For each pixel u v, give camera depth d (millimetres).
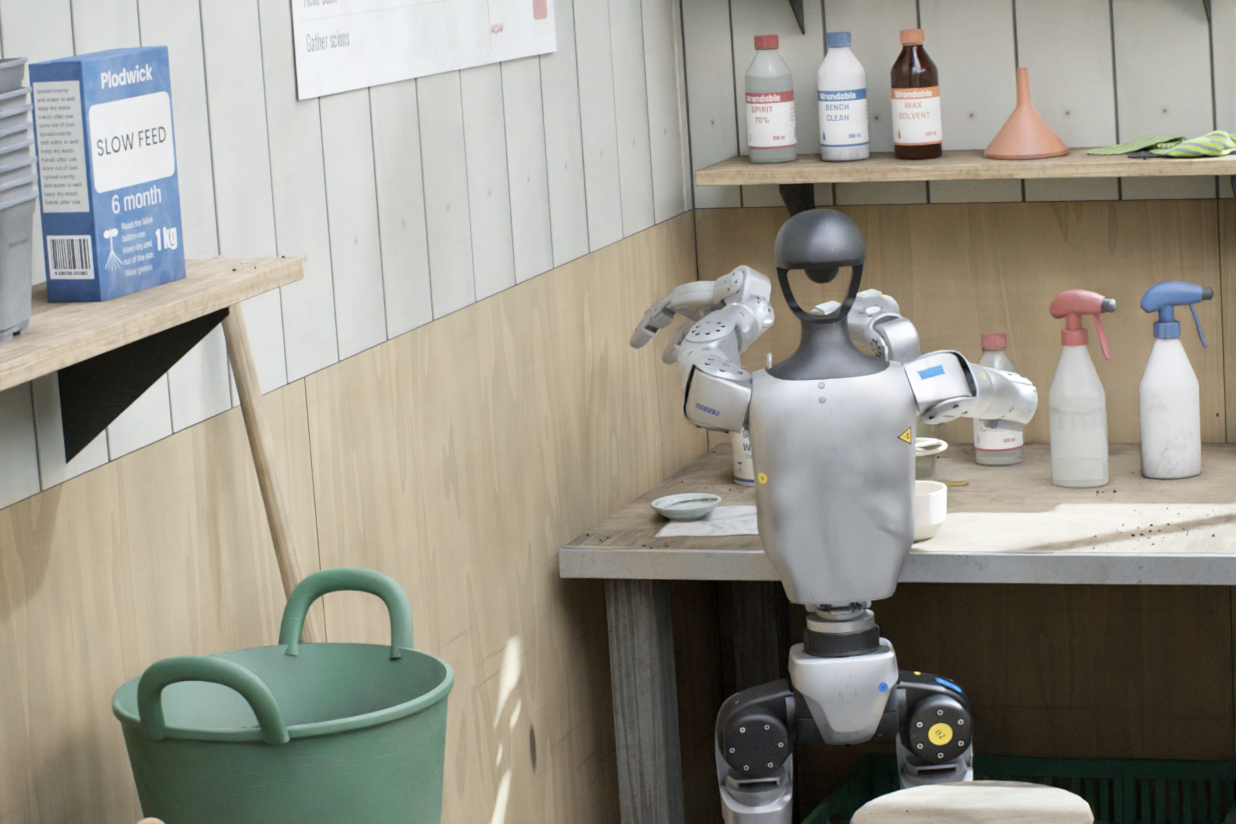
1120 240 4982
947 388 4238
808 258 4169
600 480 4790
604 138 4809
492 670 4398
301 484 3844
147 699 3076
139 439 3469
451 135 4269
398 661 3335
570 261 4686
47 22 3281
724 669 5313
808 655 4297
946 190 5054
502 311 4435
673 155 5101
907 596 5193
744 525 4631
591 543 4585
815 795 5303
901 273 5101
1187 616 5055
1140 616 5079
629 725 4648
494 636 4405
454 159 4279
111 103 3096
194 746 3087
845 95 4939
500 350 4428
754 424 4215
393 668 3340
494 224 4410
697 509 4654
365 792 3111
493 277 4406
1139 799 5132
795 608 5256
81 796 3344
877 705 4279
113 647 3412
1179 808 5114
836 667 4271
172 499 3539
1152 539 4382
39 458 3271
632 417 4920
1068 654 5127
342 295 3954
